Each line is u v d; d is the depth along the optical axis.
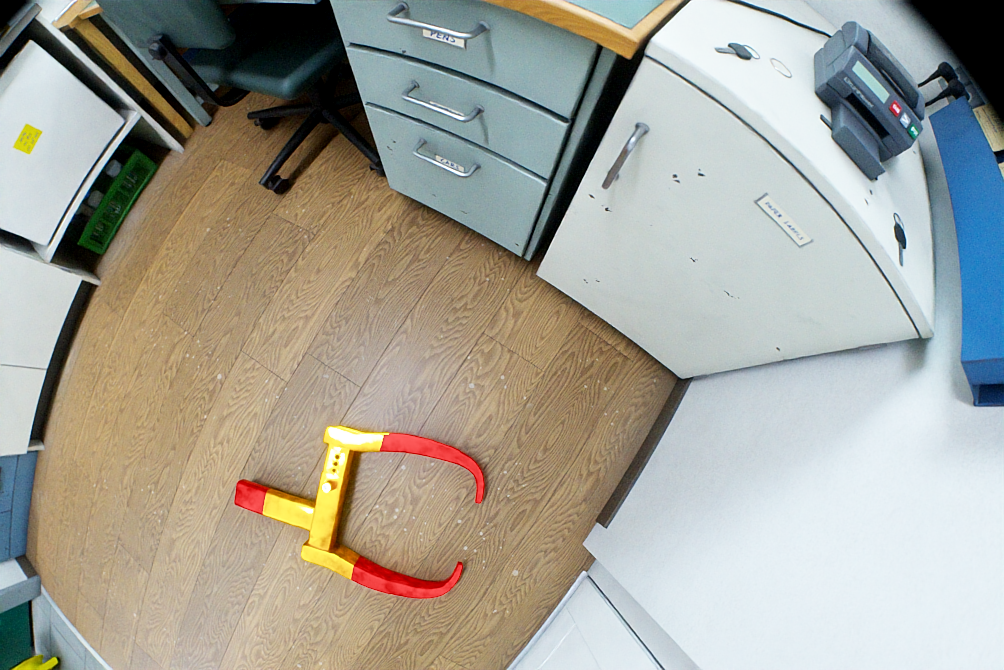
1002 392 0.112
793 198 0.259
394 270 0.930
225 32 0.281
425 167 0.657
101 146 0.576
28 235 0.512
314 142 0.906
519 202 0.621
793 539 0.369
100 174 0.883
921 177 0.201
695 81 0.215
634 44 0.204
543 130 0.411
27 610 0.917
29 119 0.275
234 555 0.958
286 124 0.900
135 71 0.492
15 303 0.571
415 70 0.387
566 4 0.195
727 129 0.244
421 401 0.946
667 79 0.233
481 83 0.378
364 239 0.925
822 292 0.333
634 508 0.826
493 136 0.474
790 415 0.481
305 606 0.966
